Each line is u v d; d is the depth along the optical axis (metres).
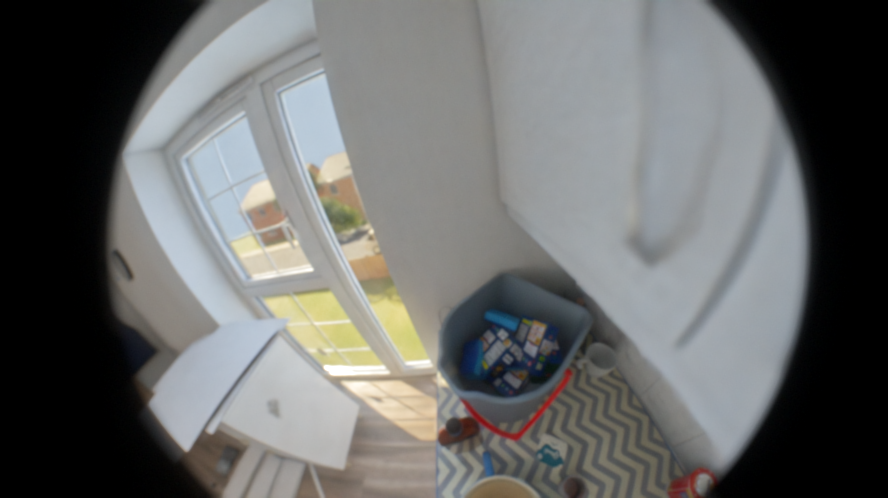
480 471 0.307
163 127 0.333
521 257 0.590
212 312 0.685
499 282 0.585
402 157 0.431
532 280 0.640
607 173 0.126
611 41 0.080
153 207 0.417
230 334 0.641
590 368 0.433
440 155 0.435
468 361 0.457
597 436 0.313
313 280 0.863
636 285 0.114
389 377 1.360
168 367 0.891
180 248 0.558
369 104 0.368
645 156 0.068
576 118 0.143
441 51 0.326
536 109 0.206
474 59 0.338
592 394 0.405
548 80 0.164
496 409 0.318
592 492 0.216
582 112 0.134
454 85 0.363
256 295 0.901
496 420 0.389
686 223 0.073
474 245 0.559
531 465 0.299
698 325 0.074
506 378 0.468
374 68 0.332
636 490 0.184
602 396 0.392
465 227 0.530
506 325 0.497
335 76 0.329
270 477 0.600
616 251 0.131
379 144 0.413
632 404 0.346
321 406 0.749
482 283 0.631
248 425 0.383
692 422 0.195
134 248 0.434
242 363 0.497
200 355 0.506
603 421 0.338
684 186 0.070
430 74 0.349
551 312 0.475
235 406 0.371
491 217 0.520
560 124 0.169
